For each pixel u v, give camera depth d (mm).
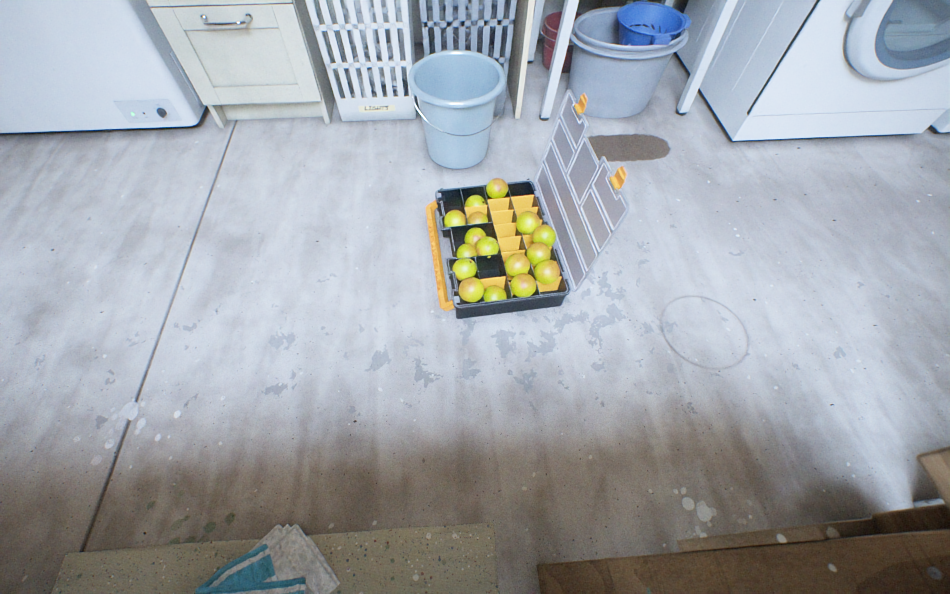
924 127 1481
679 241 1263
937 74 1309
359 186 1386
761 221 1306
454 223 1202
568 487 898
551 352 1067
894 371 1041
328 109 1543
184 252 1237
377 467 919
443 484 901
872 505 881
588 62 1437
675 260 1224
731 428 966
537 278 1077
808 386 1020
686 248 1248
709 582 449
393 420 974
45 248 1245
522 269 1075
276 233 1277
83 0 1166
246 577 787
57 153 1471
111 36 1245
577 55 1458
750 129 1442
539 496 889
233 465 921
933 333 1098
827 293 1164
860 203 1348
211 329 1101
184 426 966
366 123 1564
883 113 1422
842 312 1131
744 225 1297
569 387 1018
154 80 1360
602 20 1510
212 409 987
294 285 1175
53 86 1356
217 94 1420
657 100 1644
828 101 1365
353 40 1680
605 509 876
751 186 1389
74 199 1352
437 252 1192
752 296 1158
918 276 1195
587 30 1513
